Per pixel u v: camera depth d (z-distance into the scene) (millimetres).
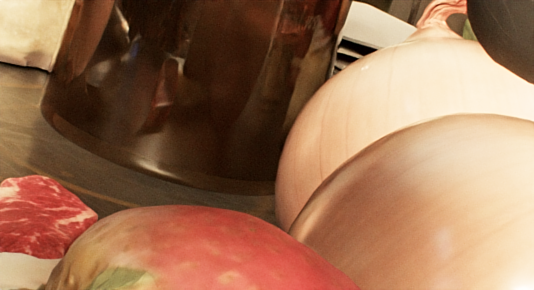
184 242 146
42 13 484
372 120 298
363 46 598
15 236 293
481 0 94
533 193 210
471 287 203
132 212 154
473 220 208
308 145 308
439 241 208
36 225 305
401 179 219
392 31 666
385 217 215
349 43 592
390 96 299
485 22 94
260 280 144
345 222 220
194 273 143
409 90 298
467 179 214
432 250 208
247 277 144
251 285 143
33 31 483
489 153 218
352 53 551
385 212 215
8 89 453
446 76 298
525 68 94
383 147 230
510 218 207
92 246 151
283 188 315
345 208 222
